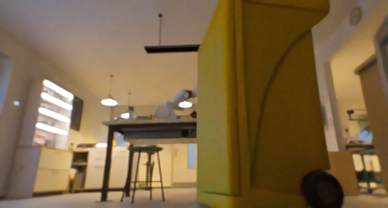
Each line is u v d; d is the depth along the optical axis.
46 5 3.646
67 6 3.652
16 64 4.478
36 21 3.992
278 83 1.468
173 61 5.223
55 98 5.396
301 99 1.469
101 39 4.434
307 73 1.529
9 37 4.375
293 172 1.333
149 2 3.546
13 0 3.577
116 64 5.342
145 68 5.530
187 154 7.625
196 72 5.754
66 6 3.652
